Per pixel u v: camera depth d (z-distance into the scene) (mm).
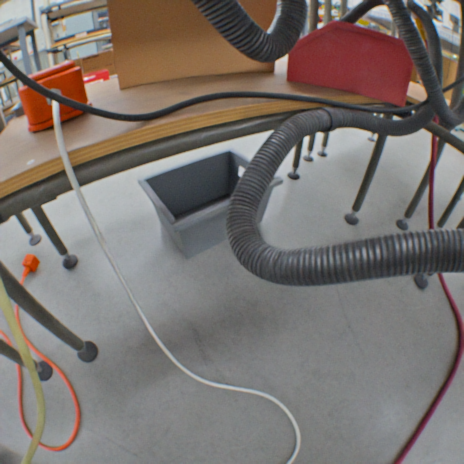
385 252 132
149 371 407
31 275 565
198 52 379
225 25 150
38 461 221
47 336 442
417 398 299
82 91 260
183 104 242
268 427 324
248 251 206
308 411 338
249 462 277
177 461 280
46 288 537
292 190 806
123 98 320
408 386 327
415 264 120
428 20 211
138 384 387
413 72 1812
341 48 305
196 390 382
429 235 118
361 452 253
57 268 586
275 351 432
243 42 163
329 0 512
